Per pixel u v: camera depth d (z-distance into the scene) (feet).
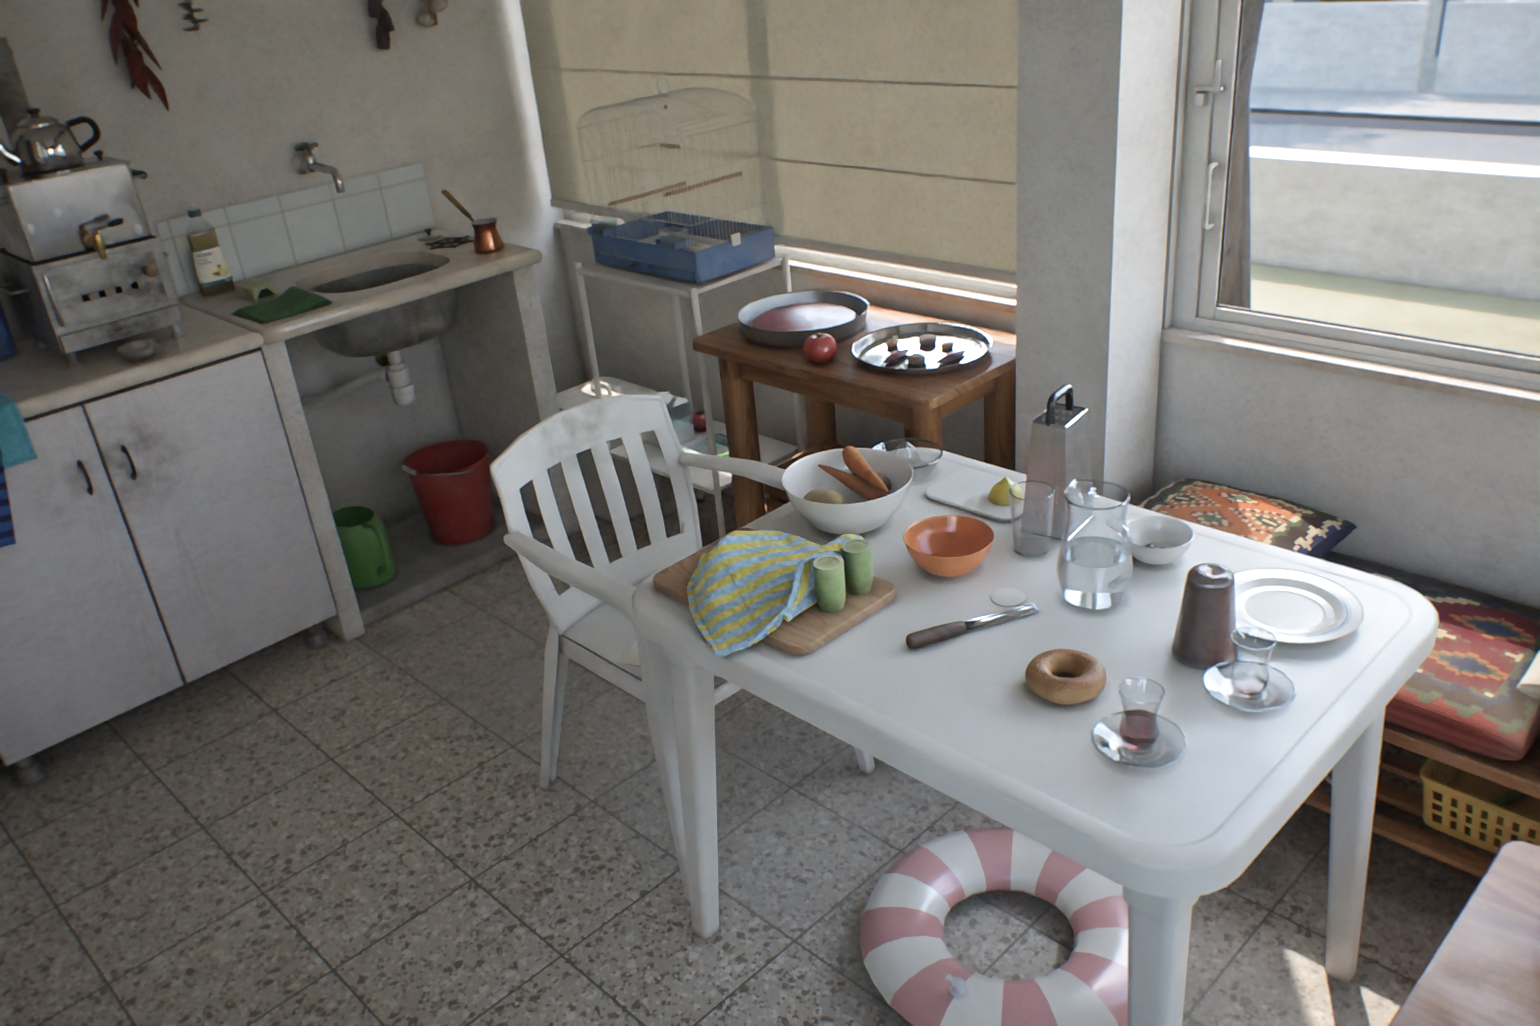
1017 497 6.757
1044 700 5.189
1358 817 6.052
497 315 11.397
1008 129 8.508
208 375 9.202
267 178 10.789
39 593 8.770
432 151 11.821
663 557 8.550
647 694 6.967
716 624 5.852
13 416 8.293
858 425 10.917
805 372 8.841
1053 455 6.250
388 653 10.502
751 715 9.242
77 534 8.845
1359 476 7.778
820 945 7.161
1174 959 4.655
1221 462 8.448
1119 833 4.431
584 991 7.010
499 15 11.936
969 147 8.796
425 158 11.790
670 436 8.476
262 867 8.199
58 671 9.007
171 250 10.368
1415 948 6.764
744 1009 6.796
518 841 8.205
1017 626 5.718
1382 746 7.421
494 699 9.736
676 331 12.300
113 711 9.373
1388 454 7.591
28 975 7.505
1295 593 5.716
